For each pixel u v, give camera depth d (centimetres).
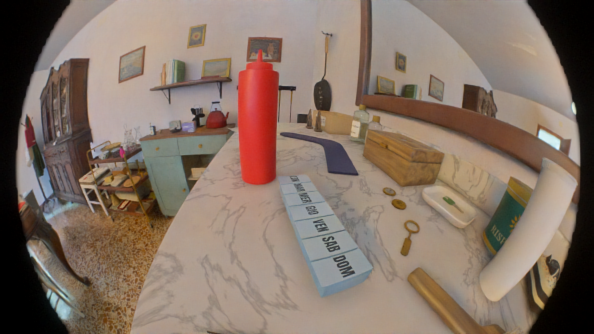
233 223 15.5
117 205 94.0
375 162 33.4
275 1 92.6
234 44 105.5
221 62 108.6
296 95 136.4
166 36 82.2
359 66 56.8
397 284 9.4
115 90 83.2
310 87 135.5
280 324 7.0
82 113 62.5
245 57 113.0
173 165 103.2
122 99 91.3
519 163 9.4
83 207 78.1
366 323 6.8
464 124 20.6
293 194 17.7
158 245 90.9
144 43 75.9
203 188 20.8
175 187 110.7
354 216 17.9
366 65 53.3
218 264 10.7
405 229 15.4
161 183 106.2
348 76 73.1
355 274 8.9
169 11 69.2
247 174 22.3
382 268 11.1
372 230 15.7
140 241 86.6
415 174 24.2
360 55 54.5
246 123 19.3
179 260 10.0
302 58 122.7
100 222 78.9
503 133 11.7
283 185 19.3
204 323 6.0
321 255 10.5
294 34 111.3
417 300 7.5
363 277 9.4
